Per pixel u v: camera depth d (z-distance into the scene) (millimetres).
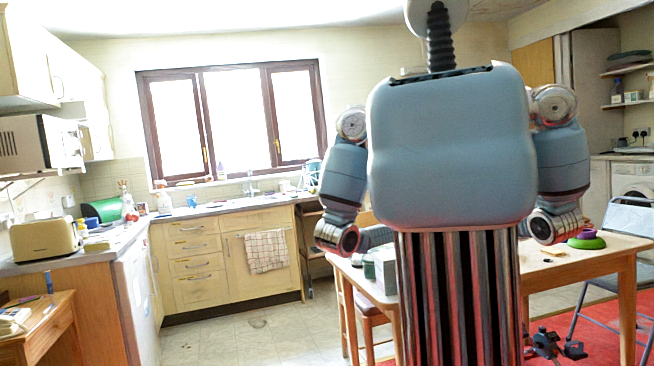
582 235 1581
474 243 696
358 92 3848
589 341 2208
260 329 2884
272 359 2443
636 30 3592
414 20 903
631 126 3765
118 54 3316
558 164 827
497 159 643
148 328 2290
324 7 3164
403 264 763
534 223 937
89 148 2751
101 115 2596
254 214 3114
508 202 649
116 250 1943
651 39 3479
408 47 3935
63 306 1724
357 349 1988
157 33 3304
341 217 987
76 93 2585
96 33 3117
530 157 648
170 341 2848
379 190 727
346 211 976
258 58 3611
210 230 3035
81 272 1892
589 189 3672
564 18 3509
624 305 1620
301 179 3774
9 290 1822
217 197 3601
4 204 2098
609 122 3777
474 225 683
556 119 816
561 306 2664
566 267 1441
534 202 665
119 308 1979
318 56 3818
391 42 3888
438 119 677
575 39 3604
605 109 3735
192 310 3113
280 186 3635
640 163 3212
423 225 707
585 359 2048
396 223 725
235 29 3456
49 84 2152
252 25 3403
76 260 1877
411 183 693
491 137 653
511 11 3852
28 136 1813
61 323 1608
